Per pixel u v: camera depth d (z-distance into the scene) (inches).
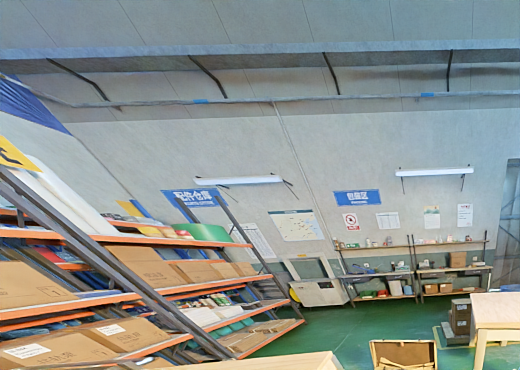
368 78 95.08
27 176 40.42
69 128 98.36
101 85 90.50
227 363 15.48
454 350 80.21
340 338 99.37
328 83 95.16
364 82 95.81
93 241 45.68
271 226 134.36
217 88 93.61
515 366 66.80
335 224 136.57
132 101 92.33
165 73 89.65
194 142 104.94
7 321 44.22
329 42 81.12
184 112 97.76
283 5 80.79
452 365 69.65
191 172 112.83
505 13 86.03
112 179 110.92
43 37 81.44
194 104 96.31
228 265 82.00
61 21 79.42
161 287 58.76
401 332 102.34
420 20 85.57
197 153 107.83
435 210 135.45
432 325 109.64
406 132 108.63
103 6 78.00
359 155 113.50
